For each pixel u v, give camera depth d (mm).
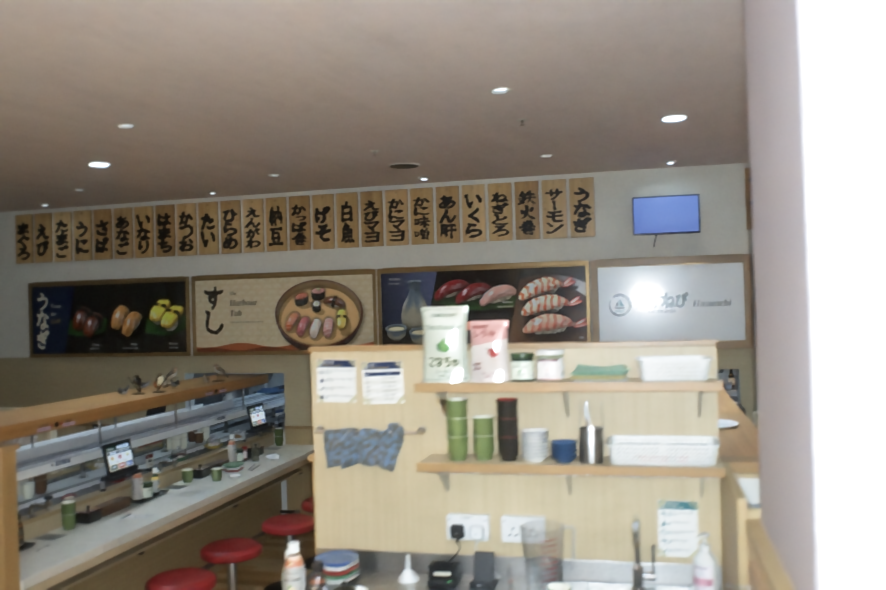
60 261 7338
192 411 6282
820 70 1413
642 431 2697
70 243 7312
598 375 2614
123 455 4720
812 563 1448
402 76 3470
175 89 3559
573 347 2735
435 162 5597
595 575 2727
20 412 4668
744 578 2164
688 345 2646
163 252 7081
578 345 2731
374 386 2920
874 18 1392
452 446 2712
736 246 5965
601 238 6201
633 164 5898
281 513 6785
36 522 4139
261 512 6436
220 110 3962
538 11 2733
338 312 6695
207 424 5924
